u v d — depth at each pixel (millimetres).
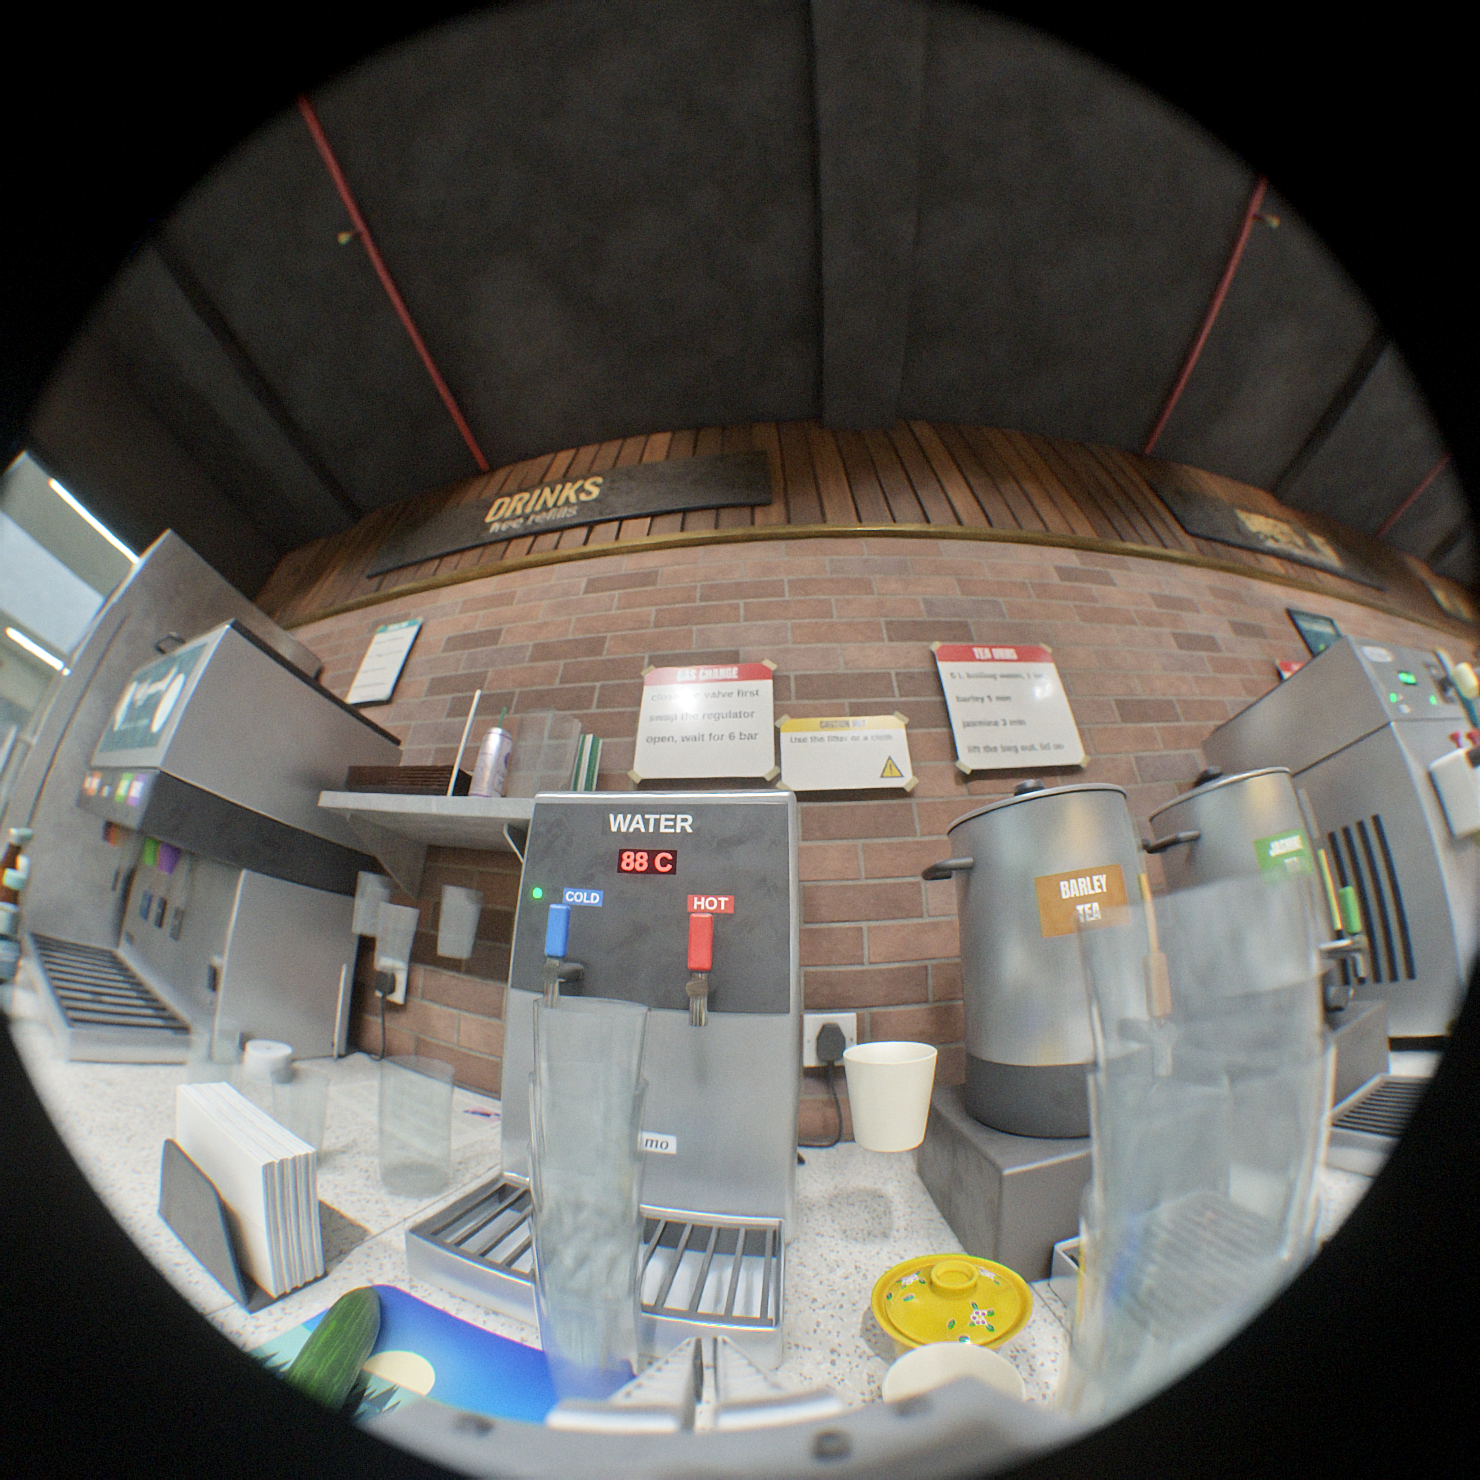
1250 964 292
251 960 457
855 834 790
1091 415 1199
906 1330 131
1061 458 1258
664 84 435
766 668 941
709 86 446
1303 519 1065
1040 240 702
